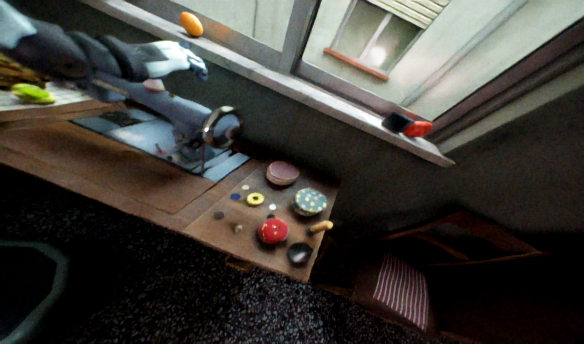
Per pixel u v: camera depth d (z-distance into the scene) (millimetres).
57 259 537
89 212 828
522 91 342
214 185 420
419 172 512
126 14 381
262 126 568
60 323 524
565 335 427
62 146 353
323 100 415
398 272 709
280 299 843
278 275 919
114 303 649
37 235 709
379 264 706
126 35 451
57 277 510
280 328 764
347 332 841
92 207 848
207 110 326
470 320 586
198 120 318
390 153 489
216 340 671
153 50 236
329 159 595
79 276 557
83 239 750
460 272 701
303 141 564
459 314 620
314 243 375
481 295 604
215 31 442
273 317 783
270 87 414
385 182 600
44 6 460
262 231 321
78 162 341
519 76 350
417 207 659
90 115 437
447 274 737
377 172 571
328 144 538
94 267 636
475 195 515
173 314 681
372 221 885
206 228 318
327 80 480
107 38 197
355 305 945
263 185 447
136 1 444
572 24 286
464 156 423
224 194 406
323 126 487
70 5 432
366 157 532
